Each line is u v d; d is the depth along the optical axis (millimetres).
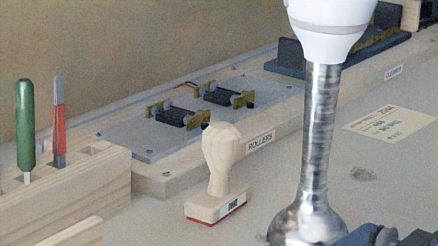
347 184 823
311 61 651
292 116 924
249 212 761
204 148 732
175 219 743
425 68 1159
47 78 892
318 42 632
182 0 1040
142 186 781
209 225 733
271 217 755
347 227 745
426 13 1261
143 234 717
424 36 1231
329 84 652
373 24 1240
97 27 933
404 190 817
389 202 793
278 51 1041
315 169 678
